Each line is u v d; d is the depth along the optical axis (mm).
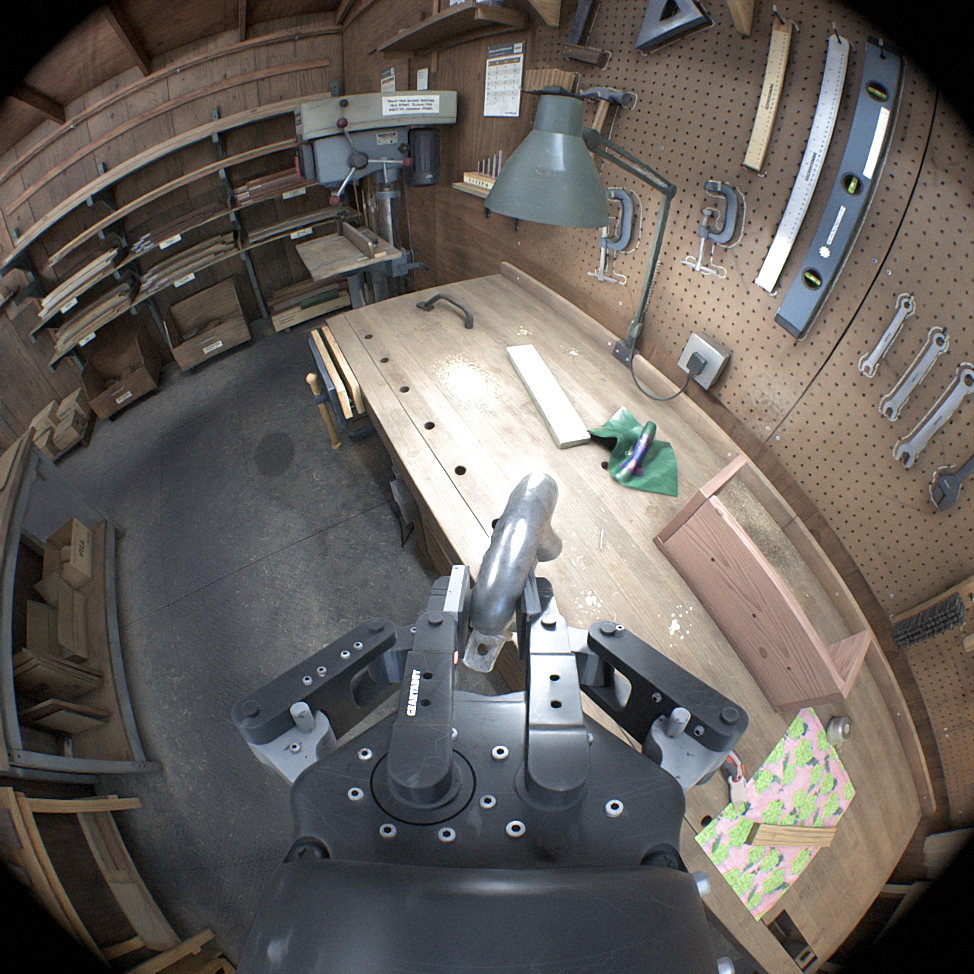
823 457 472
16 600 680
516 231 994
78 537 1036
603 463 661
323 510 1560
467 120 842
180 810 703
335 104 620
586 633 110
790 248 356
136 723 872
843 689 261
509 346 842
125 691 861
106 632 927
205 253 1648
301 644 1222
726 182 391
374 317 907
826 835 195
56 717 488
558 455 658
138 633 1114
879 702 335
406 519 1060
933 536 263
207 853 616
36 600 839
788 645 348
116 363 1820
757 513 603
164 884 411
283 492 1601
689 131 375
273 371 2110
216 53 638
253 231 1845
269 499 1575
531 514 127
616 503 605
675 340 696
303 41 890
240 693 1072
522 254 998
